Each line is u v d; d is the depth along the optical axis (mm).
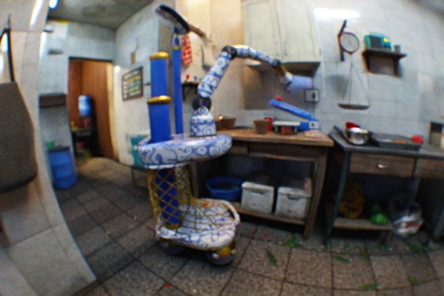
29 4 235
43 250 406
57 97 1675
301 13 896
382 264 521
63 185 1709
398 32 639
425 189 652
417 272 285
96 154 3792
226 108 1691
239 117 1641
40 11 303
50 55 1531
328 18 984
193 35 1320
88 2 1418
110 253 868
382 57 814
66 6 1265
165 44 1190
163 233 797
